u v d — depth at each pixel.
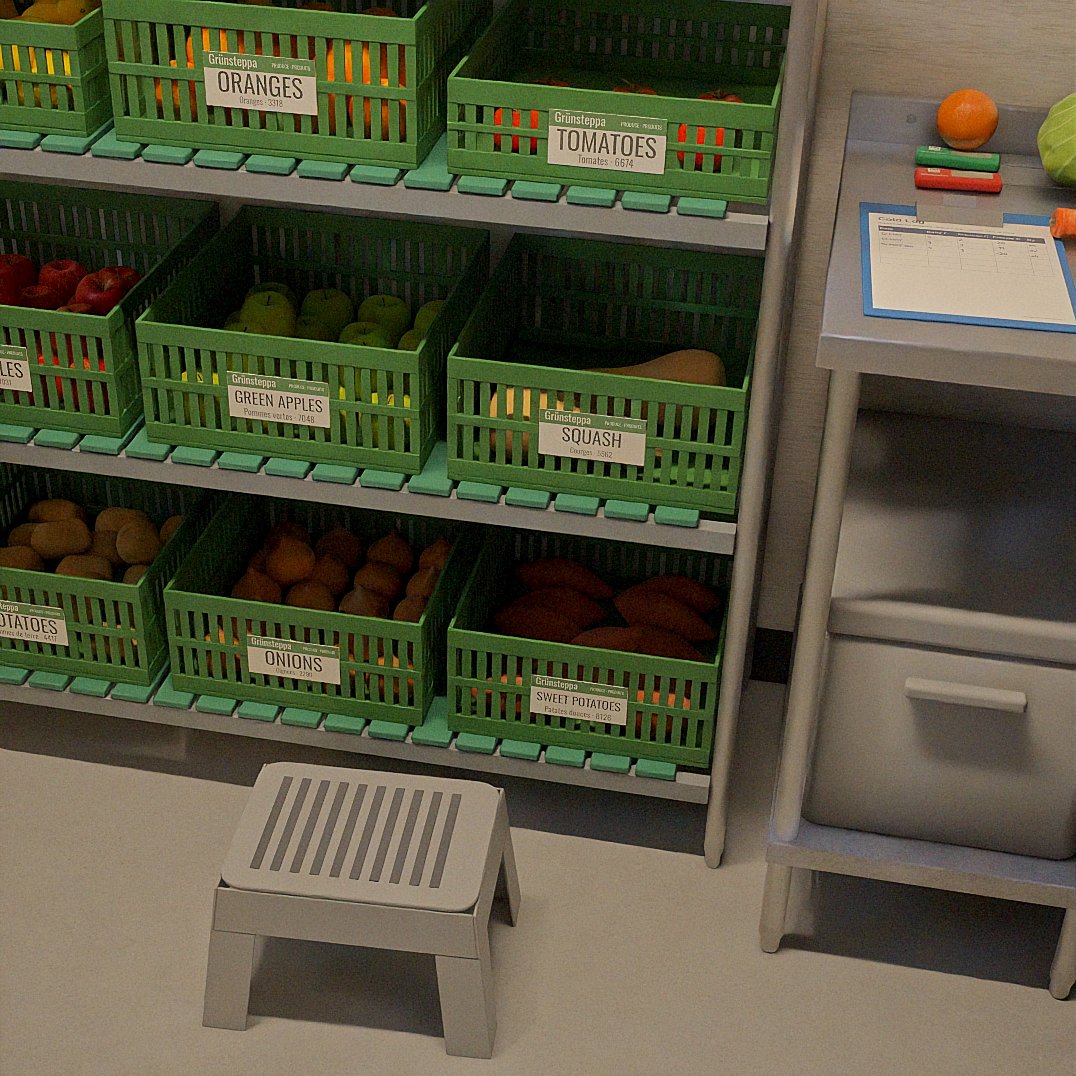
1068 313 1.849
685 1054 2.148
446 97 2.089
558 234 2.466
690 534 2.146
